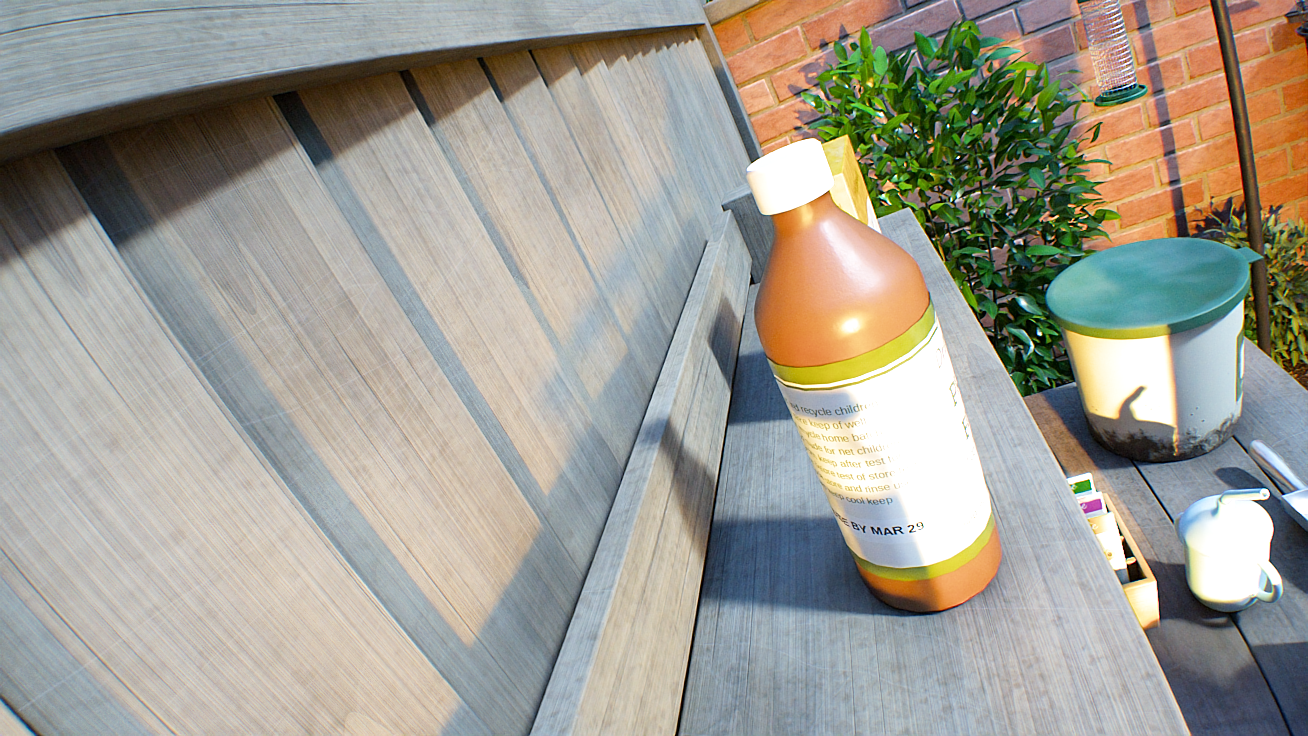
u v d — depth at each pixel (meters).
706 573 0.408
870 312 0.246
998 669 0.269
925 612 0.312
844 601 0.341
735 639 0.352
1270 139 1.361
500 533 0.306
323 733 0.197
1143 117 1.414
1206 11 1.275
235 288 0.222
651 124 0.794
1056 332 1.306
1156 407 0.665
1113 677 0.241
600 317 0.481
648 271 0.629
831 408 0.268
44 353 0.156
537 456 0.362
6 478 0.141
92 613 0.151
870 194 1.249
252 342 0.223
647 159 0.725
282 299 0.237
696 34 1.426
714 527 0.443
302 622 0.202
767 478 0.464
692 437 0.414
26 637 0.136
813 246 0.254
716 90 1.402
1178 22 1.302
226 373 0.212
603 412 0.454
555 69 0.566
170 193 0.207
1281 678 0.449
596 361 0.462
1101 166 1.484
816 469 0.306
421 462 0.276
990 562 0.303
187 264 0.208
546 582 0.325
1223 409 0.652
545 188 0.482
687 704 0.328
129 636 0.158
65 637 0.144
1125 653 0.247
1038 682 0.256
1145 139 1.432
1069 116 1.449
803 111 1.563
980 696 0.263
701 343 0.498
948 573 0.295
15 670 0.131
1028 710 0.248
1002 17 1.382
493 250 0.373
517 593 0.306
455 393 0.303
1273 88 1.309
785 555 0.390
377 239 0.300
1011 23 1.383
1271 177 1.398
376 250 0.298
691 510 0.375
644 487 0.330
